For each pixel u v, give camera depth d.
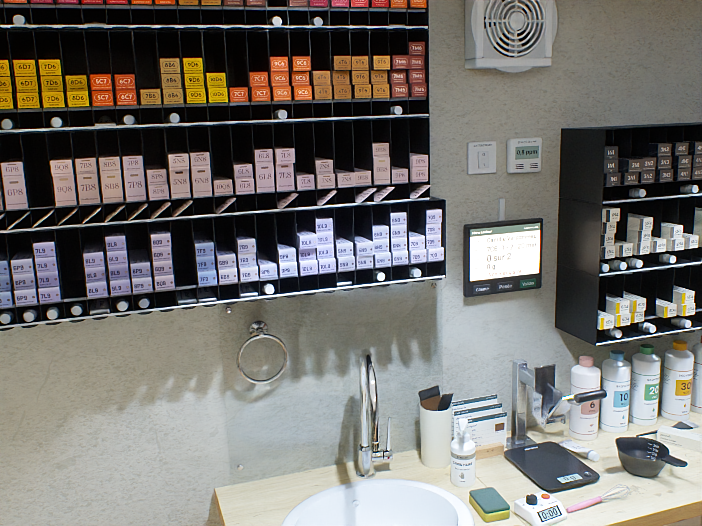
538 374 1.794
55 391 1.613
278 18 1.446
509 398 2.026
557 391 1.800
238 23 1.492
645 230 1.841
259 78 1.455
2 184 1.347
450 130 1.804
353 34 1.561
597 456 1.844
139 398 1.679
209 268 1.499
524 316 1.987
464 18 1.757
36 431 1.617
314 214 1.549
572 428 1.984
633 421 2.064
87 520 1.696
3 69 1.300
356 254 1.592
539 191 1.924
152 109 1.560
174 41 1.486
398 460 1.897
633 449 1.852
